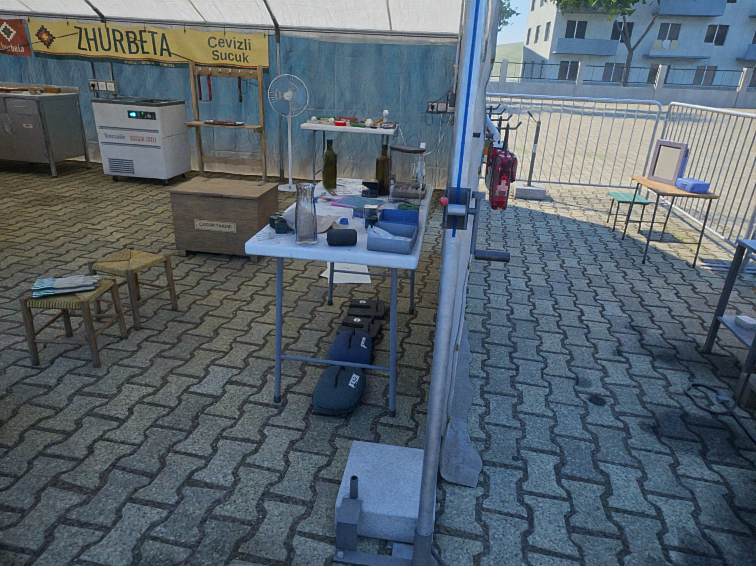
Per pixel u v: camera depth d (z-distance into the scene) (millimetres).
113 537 1545
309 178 6254
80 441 1914
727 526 1695
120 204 4896
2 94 5444
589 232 4756
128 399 2154
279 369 2114
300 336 2713
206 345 2580
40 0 5690
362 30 5487
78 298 2298
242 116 6091
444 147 5906
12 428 1965
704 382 2483
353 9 5156
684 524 1692
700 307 3300
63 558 1478
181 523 1599
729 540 1644
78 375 2302
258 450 1909
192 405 2134
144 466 1811
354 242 1806
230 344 2604
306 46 5716
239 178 6212
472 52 1156
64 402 2119
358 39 5573
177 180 5948
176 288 3196
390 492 1603
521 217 5142
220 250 3653
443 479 1817
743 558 1586
